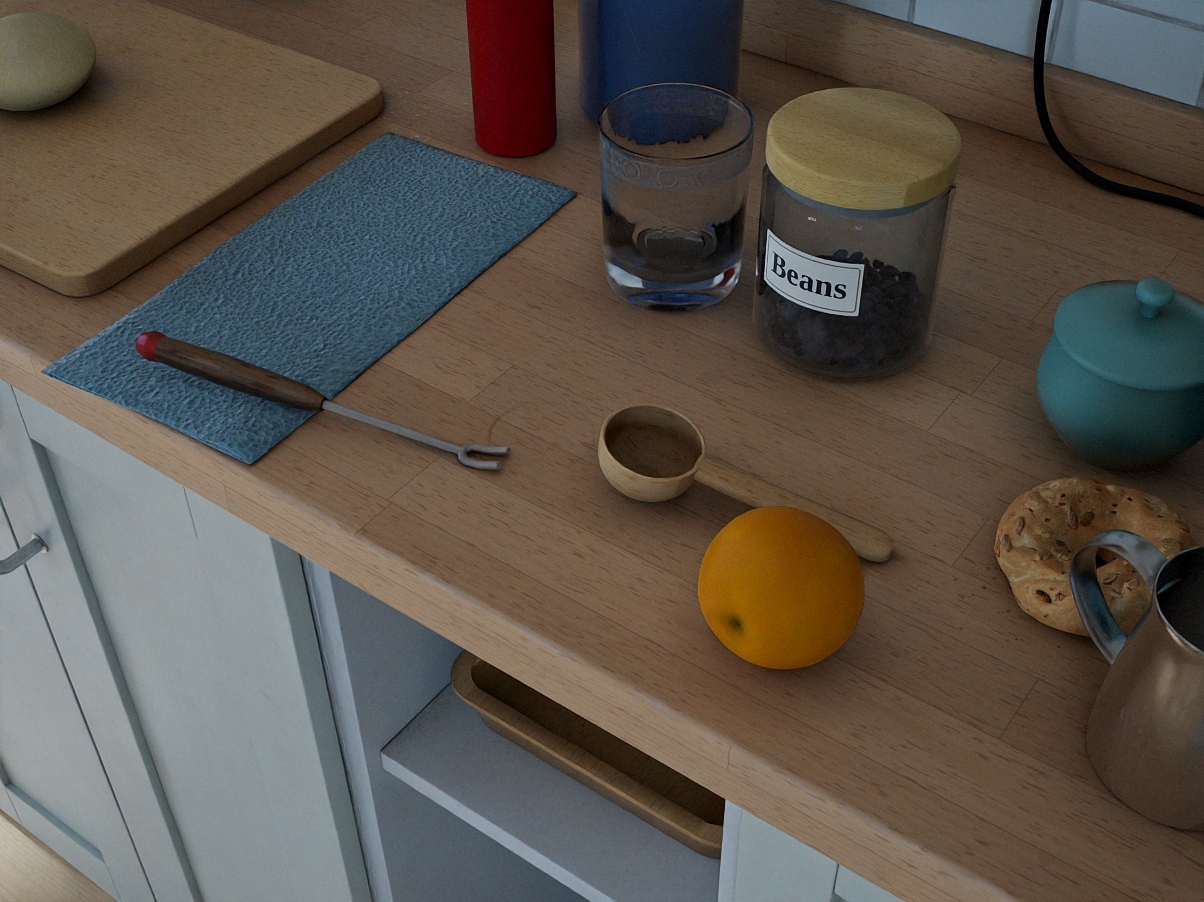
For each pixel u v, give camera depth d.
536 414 0.785
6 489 1.023
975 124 1.007
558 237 0.909
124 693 1.123
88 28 1.088
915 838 0.590
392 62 1.080
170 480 0.856
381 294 0.862
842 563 0.619
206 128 0.976
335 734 0.956
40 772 1.408
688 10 0.932
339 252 0.895
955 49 0.985
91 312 0.857
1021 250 0.895
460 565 0.704
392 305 0.854
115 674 1.106
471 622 0.697
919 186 0.726
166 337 0.795
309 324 0.842
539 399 0.795
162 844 1.269
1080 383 0.712
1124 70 0.937
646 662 0.659
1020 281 0.871
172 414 0.782
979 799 0.604
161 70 1.038
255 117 0.986
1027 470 0.750
